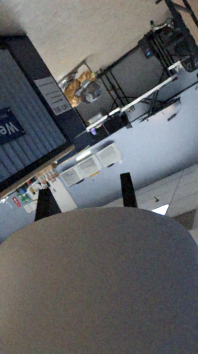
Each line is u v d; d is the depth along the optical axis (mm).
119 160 7387
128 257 81
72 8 2546
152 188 7049
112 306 72
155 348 66
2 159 1801
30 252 88
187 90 6322
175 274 81
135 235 87
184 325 71
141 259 81
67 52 3704
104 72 6298
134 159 7359
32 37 2620
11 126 1934
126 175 122
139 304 73
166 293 76
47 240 89
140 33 5351
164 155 7034
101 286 76
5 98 2035
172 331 69
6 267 90
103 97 7047
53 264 82
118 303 72
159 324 70
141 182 7522
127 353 64
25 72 2299
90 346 66
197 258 91
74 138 2435
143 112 6822
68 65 4356
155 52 5785
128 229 88
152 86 6536
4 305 81
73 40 3399
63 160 2462
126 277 77
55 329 70
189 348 67
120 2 3134
